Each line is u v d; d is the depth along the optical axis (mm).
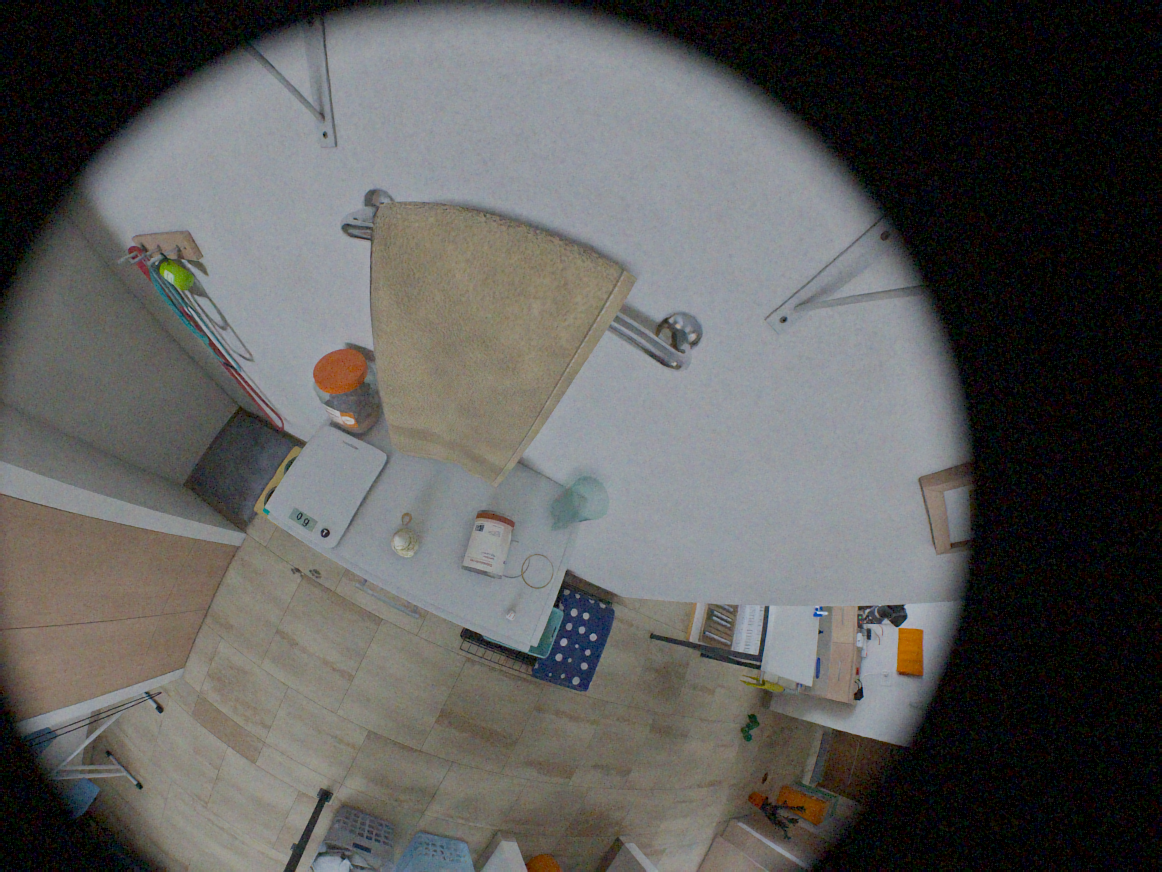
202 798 611
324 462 457
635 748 1081
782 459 203
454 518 483
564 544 501
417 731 1006
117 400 575
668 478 356
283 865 563
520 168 116
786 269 82
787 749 1106
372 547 444
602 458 401
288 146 113
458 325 186
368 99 79
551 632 1055
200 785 641
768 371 149
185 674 848
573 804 936
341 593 1159
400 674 1088
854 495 155
